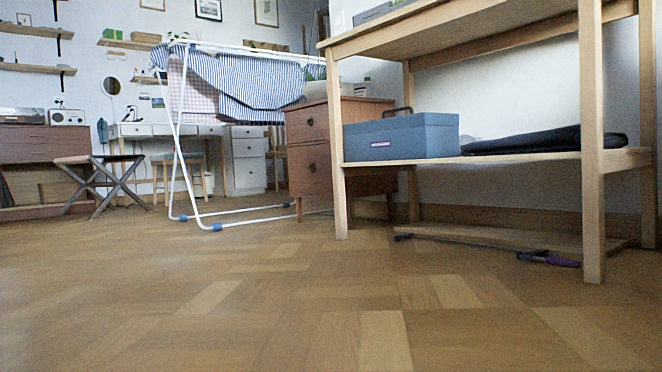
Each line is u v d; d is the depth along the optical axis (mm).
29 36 3531
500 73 1636
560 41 1459
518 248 1286
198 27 4467
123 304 998
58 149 3286
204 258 1453
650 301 828
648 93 1214
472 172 1767
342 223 1642
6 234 2378
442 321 788
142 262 1445
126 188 3069
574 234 1458
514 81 1596
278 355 687
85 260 1534
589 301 846
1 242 2087
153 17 4172
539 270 1082
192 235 1966
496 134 1670
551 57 1486
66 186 3378
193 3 4430
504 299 885
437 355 656
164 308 952
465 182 1797
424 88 1923
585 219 955
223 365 663
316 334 761
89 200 3482
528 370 596
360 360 654
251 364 661
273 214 2601
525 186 1596
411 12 1274
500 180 1673
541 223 1543
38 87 3574
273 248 1557
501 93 1640
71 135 3342
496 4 1084
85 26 3794
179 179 4277
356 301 926
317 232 1852
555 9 1323
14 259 1629
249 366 655
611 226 1368
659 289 892
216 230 2025
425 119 1319
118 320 892
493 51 1591
